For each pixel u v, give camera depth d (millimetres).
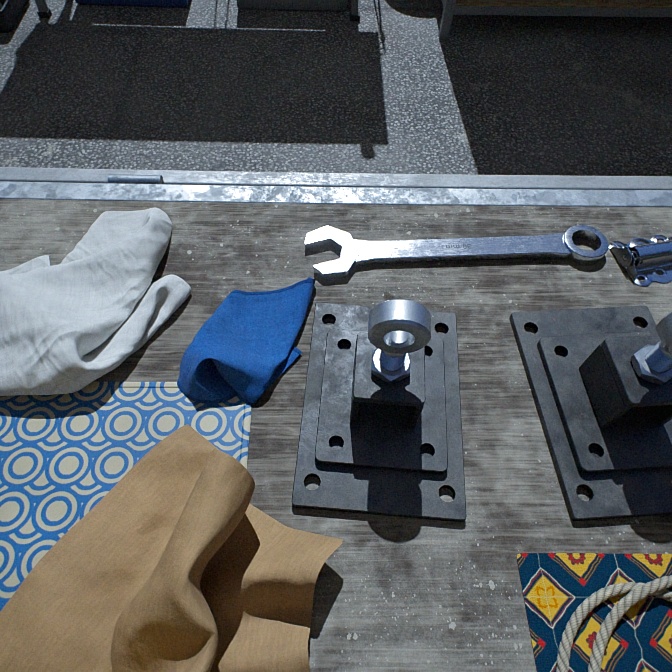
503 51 1851
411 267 562
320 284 547
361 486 430
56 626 367
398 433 446
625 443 447
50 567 389
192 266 555
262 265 558
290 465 445
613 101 1715
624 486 435
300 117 1636
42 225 579
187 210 597
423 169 1526
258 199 609
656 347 404
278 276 551
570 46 1876
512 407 479
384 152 1560
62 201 599
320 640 379
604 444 446
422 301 539
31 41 1807
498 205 614
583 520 427
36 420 459
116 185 615
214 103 1661
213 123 1610
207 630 317
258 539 410
